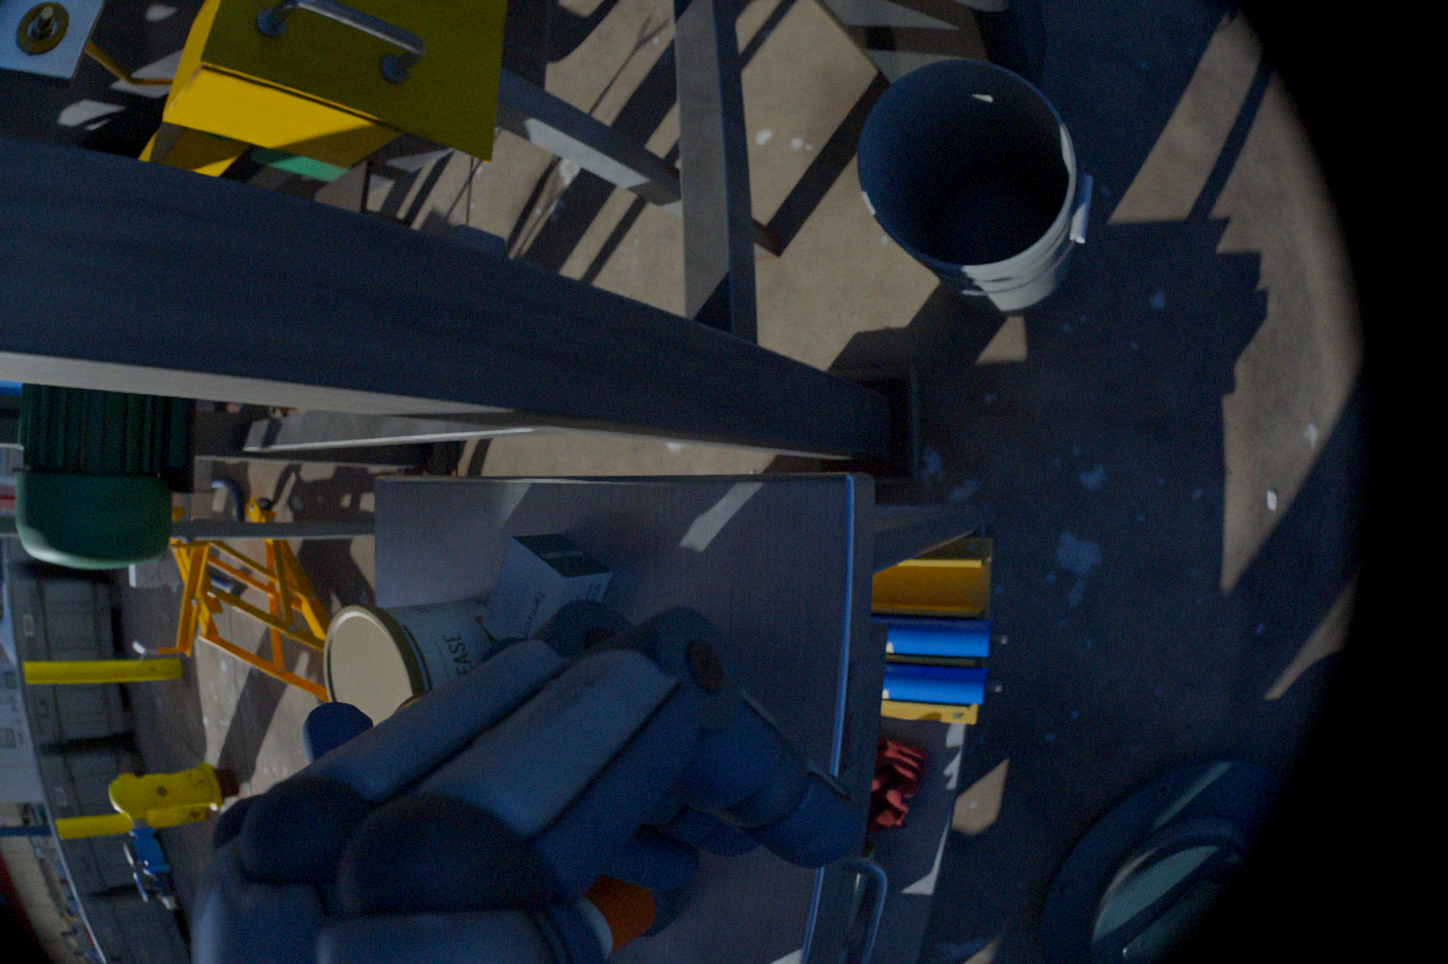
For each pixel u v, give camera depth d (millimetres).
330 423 1163
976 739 997
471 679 73
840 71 1212
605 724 54
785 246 1287
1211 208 759
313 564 2306
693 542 362
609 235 1555
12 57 174
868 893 862
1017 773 938
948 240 1082
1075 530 930
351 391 357
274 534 1506
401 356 379
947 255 1083
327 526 1624
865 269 1185
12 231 201
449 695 70
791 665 323
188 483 918
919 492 1109
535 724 52
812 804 72
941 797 820
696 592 359
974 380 1056
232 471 2834
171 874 4363
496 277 436
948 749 826
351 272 352
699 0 758
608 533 397
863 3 826
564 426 557
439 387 399
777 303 1294
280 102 435
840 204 1217
